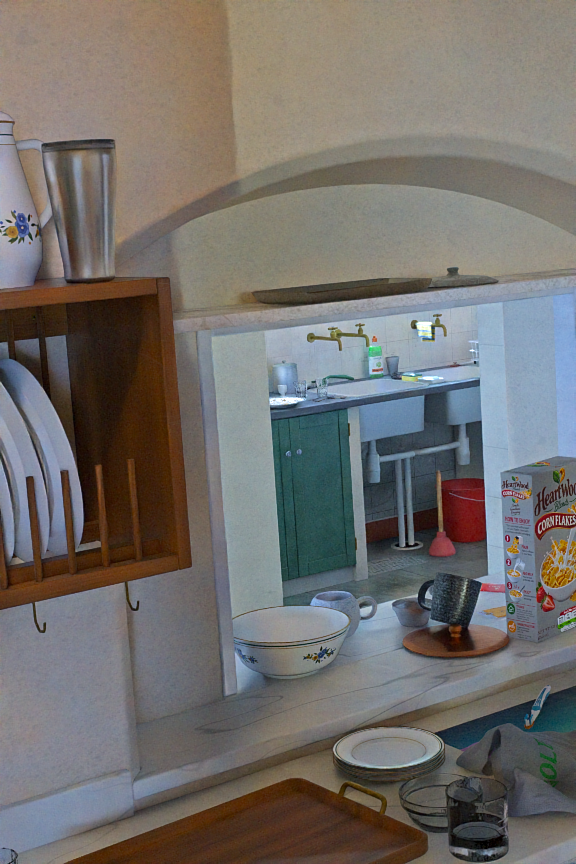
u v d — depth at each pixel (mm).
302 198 2404
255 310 2166
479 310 4061
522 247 2699
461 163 2412
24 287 1697
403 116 2258
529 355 2965
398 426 6810
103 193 1690
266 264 2376
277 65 2116
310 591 6582
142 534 1851
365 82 2210
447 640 2607
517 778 2019
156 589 2318
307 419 6436
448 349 7636
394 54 2236
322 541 6560
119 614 2061
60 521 1746
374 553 7219
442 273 2594
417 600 2803
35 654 1986
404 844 1919
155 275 2260
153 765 2140
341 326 7219
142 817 2075
